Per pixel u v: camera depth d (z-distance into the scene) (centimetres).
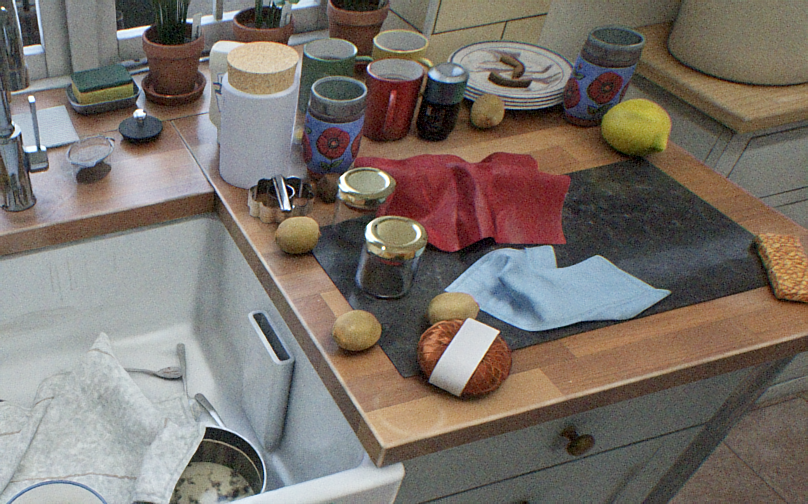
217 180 111.4
